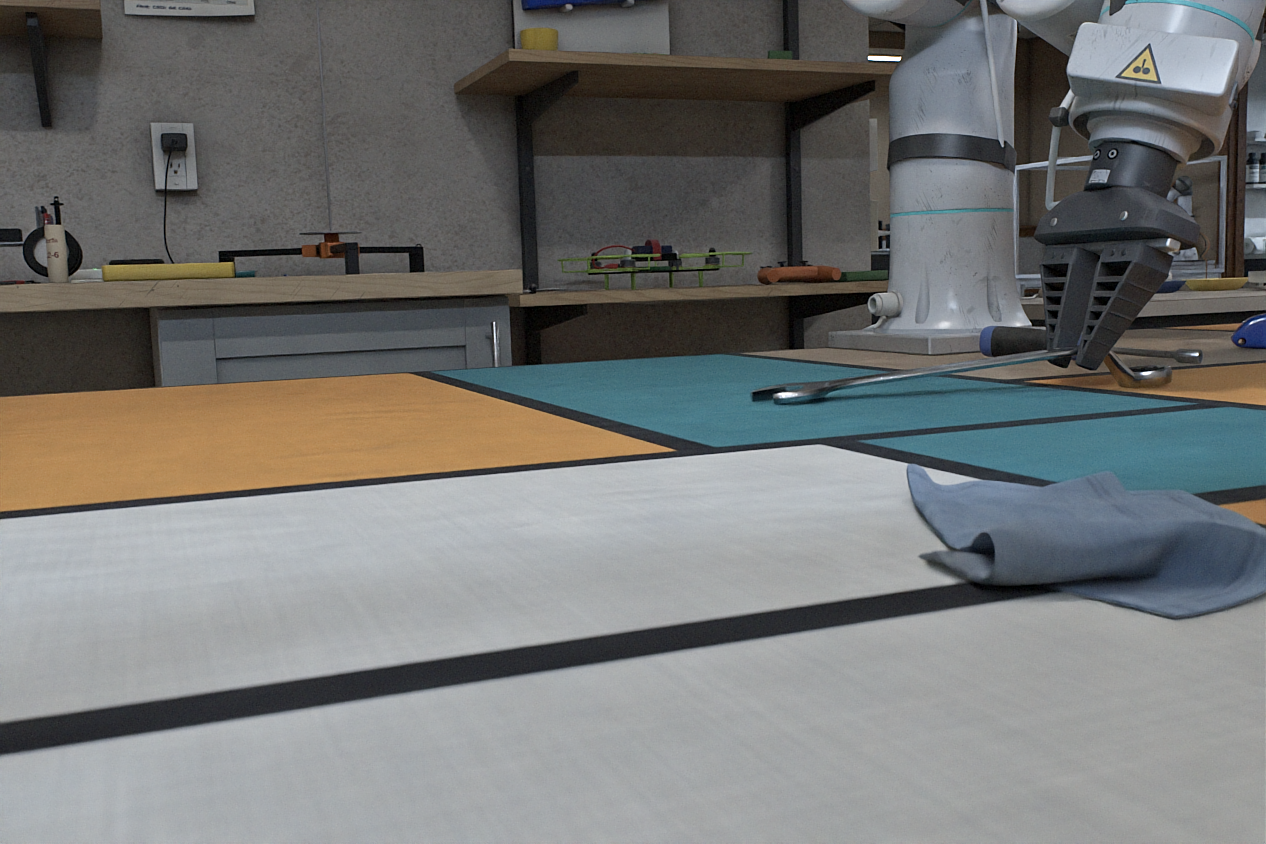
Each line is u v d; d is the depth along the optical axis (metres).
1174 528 0.313
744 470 0.532
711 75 2.244
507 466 0.566
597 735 0.230
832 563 0.358
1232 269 6.638
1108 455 0.540
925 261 1.242
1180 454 0.536
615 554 0.379
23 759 0.227
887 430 0.648
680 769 0.212
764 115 2.642
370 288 1.760
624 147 2.530
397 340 1.822
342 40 2.301
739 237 2.647
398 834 0.191
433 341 1.842
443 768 0.216
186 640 0.301
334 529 0.433
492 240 2.444
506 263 2.460
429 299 1.838
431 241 2.399
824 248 2.728
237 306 1.752
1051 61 7.731
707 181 2.607
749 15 2.607
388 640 0.295
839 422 0.689
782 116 2.659
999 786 0.201
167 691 0.263
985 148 1.217
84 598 0.346
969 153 1.215
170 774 0.218
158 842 0.191
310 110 2.291
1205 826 0.185
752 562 0.363
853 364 1.107
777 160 2.664
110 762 0.224
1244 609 0.298
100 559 0.396
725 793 0.202
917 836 0.184
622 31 2.287
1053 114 0.845
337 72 2.303
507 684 0.260
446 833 0.191
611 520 0.432
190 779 0.215
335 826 0.194
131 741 0.234
